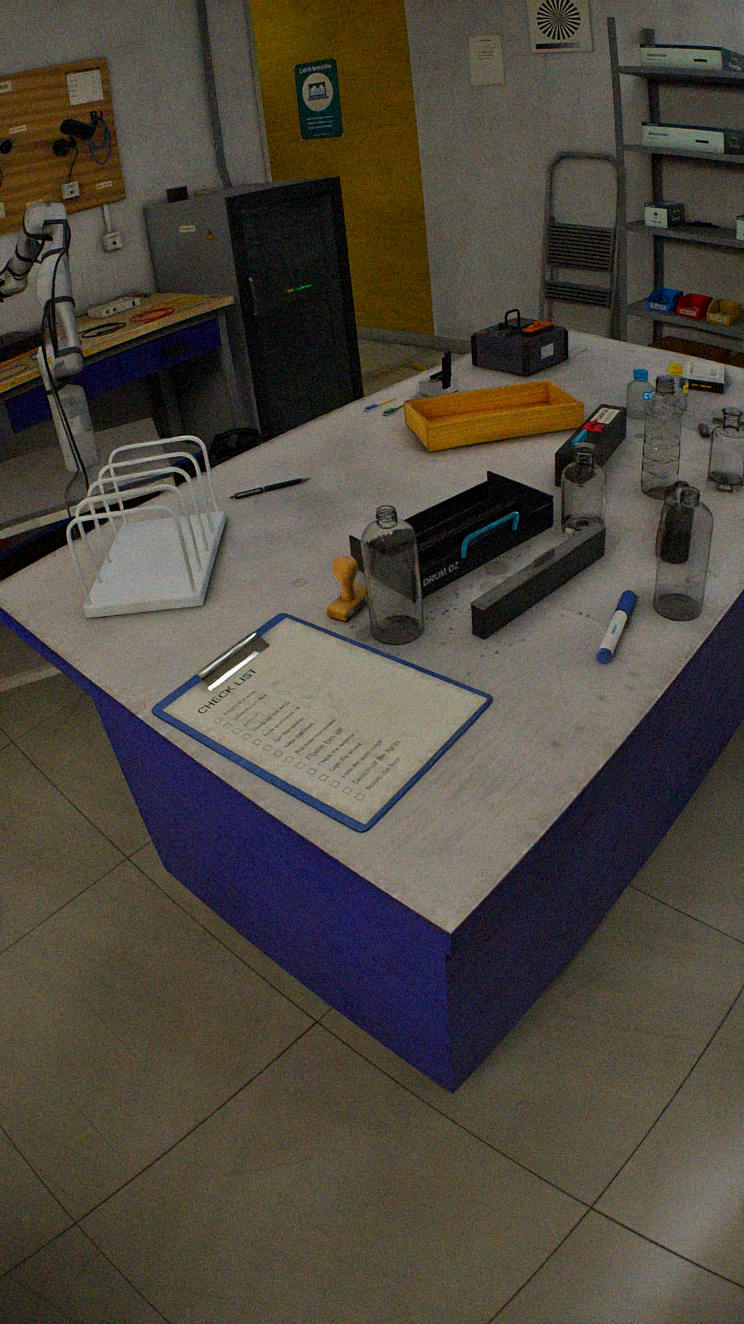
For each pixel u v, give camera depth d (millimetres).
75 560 1033
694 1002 1288
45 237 1748
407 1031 1121
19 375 2156
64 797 1864
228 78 2802
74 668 991
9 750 2019
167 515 1315
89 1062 1284
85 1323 851
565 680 888
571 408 1427
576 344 1917
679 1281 864
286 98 4112
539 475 1307
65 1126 1169
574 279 3649
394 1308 894
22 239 1765
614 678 882
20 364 2249
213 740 855
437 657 942
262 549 1186
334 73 3794
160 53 2518
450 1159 1110
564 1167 1071
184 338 2604
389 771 796
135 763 1330
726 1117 1089
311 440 1513
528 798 755
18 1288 888
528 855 705
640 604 990
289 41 3830
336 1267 960
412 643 968
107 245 2747
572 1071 1217
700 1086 1149
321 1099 1220
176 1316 879
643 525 1149
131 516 1330
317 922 1113
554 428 1443
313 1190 1078
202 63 2677
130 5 2304
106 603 1074
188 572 1052
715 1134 1068
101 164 2560
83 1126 1172
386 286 4475
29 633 1075
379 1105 1205
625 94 2885
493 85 3271
